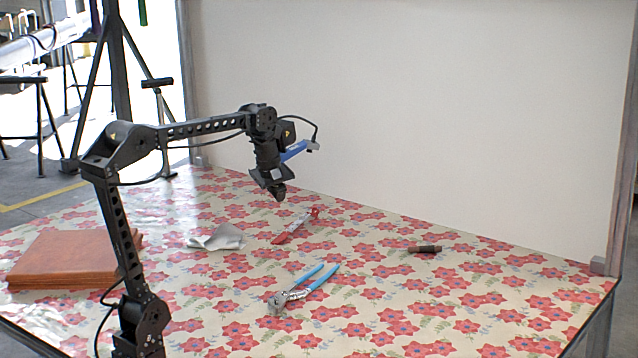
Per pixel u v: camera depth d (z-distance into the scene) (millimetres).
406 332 1728
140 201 2573
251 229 2318
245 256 2136
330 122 2473
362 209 2449
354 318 1794
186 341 1717
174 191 2658
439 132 2211
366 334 1724
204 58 2777
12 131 6685
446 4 2072
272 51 2546
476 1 2012
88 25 6954
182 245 2219
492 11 1991
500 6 1973
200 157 2912
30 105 7610
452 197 2249
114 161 1382
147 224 2379
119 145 1390
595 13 1821
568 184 1998
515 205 2120
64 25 6401
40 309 1877
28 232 2343
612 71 1836
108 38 5616
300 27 2435
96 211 2496
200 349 1684
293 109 2563
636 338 3225
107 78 8795
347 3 2287
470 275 1988
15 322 1819
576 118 1930
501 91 2043
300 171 2630
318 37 2399
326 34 2374
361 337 1713
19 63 5509
